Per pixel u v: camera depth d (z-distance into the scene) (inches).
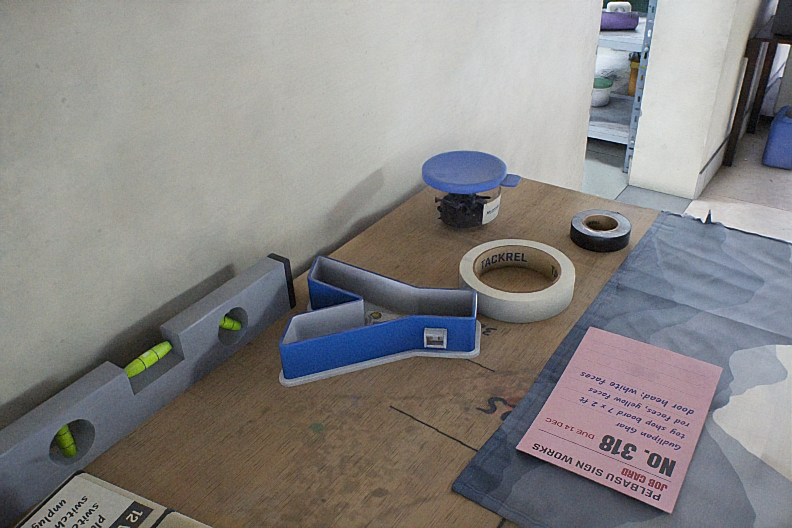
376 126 29.35
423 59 30.80
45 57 17.09
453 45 32.53
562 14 41.66
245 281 22.77
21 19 16.37
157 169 20.80
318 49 25.04
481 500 17.53
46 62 17.15
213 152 22.40
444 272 26.48
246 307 22.69
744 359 21.62
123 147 19.62
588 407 20.03
